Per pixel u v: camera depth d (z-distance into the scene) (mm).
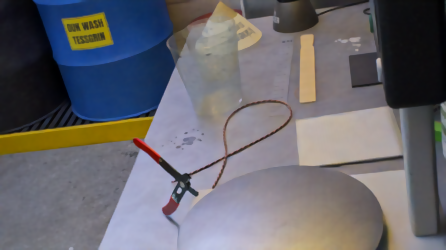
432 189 690
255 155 1056
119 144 3151
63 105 3418
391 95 560
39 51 3246
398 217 761
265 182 831
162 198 1003
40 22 3269
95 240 2528
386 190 809
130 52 3007
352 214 743
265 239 736
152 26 3045
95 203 2750
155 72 3112
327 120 1094
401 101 561
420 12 520
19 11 3117
